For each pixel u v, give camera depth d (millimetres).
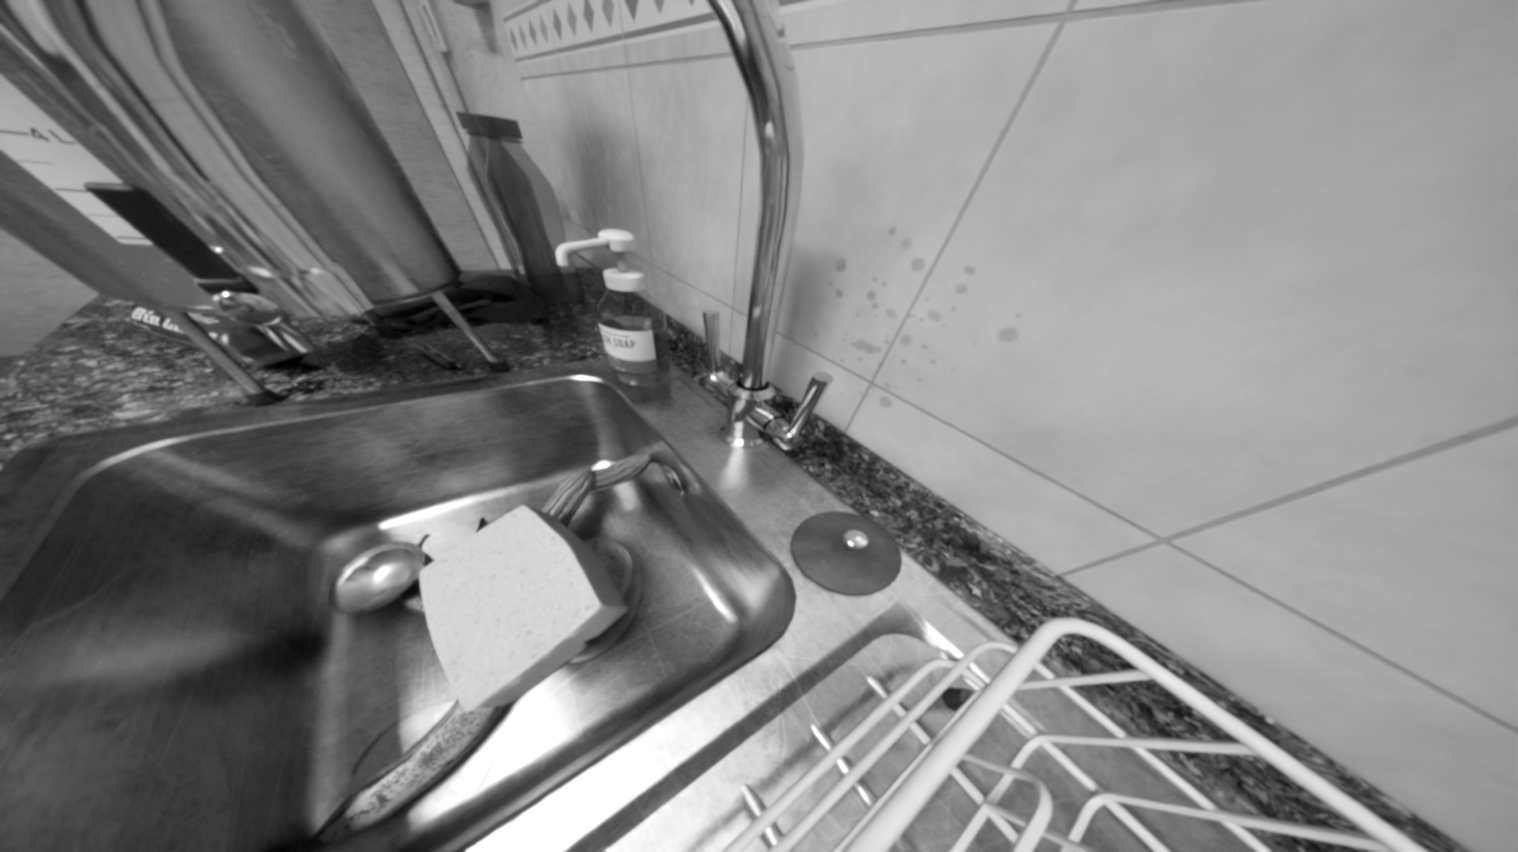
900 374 248
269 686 273
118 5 77
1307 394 123
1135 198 132
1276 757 106
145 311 345
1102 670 227
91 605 216
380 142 264
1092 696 214
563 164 540
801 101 212
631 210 441
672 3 250
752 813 161
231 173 100
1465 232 93
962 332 203
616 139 391
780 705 193
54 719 181
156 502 278
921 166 180
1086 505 195
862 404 290
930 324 215
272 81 202
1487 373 99
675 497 407
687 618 383
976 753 188
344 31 1229
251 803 227
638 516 480
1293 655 158
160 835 189
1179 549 172
